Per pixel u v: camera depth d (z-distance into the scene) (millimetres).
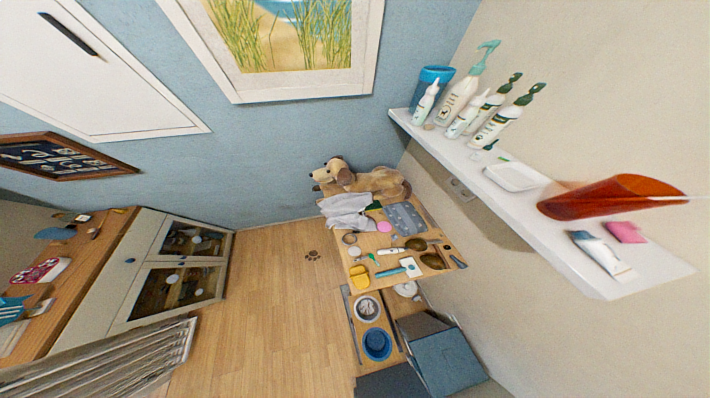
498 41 293
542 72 296
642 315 269
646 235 244
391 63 431
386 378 847
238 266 1288
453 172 357
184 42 319
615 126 242
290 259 1325
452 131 403
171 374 904
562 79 277
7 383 464
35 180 544
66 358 621
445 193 634
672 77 196
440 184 647
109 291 609
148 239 781
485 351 681
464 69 428
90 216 715
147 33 299
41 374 508
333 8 311
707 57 177
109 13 270
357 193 745
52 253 625
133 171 568
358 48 379
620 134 240
